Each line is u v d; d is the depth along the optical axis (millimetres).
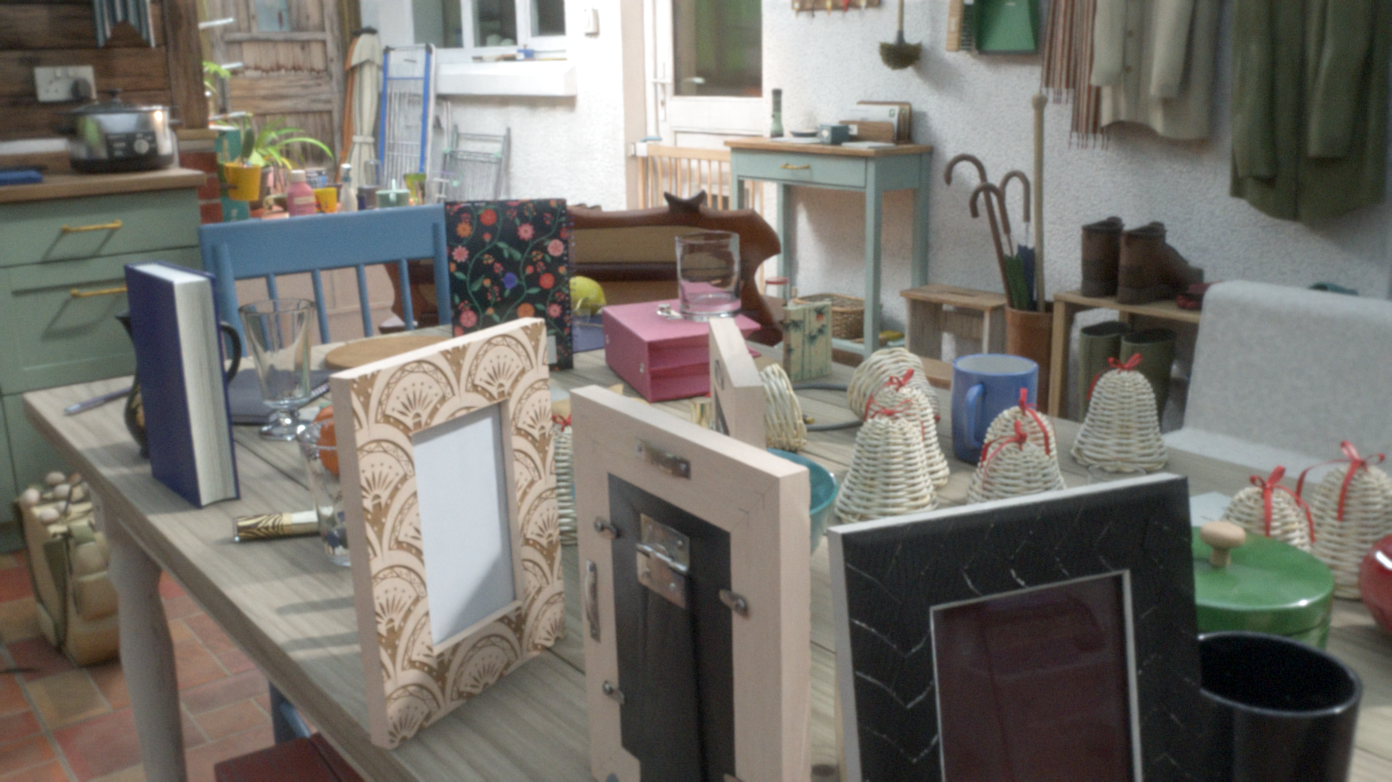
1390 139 2899
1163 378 3155
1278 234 3156
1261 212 3182
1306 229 3097
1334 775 573
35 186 2880
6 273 2897
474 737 738
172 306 1076
